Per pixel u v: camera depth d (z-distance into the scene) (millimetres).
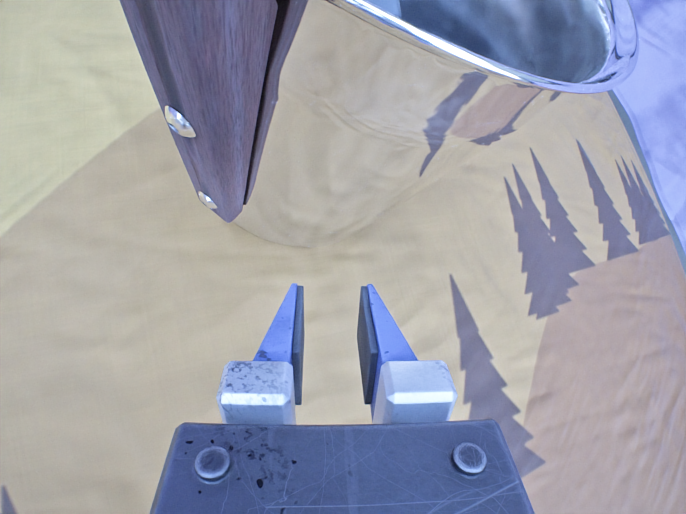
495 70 80
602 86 97
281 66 103
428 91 100
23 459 172
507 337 305
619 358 349
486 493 58
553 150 400
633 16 129
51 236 209
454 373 278
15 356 185
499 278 319
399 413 78
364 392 106
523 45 185
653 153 471
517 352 304
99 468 186
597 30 140
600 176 422
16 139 215
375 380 99
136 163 240
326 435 67
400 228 297
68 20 248
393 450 65
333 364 249
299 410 233
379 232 289
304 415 233
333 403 242
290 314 104
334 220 205
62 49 241
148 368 210
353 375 251
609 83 99
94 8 258
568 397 311
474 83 95
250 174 173
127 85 252
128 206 231
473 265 312
